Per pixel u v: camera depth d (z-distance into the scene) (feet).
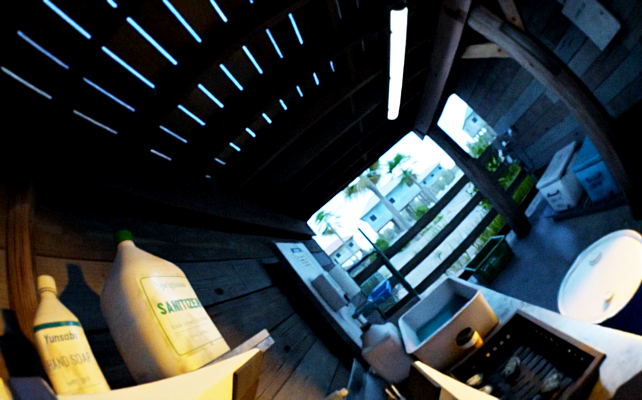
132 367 0.609
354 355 4.072
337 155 7.531
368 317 7.249
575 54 3.474
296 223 8.706
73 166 1.346
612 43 1.973
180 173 3.758
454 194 9.754
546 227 6.571
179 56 2.565
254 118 3.732
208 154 3.701
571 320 0.959
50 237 0.875
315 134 6.358
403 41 3.949
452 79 6.920
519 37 3.167
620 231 1.222
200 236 3.042
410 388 0.257
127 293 0.724
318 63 3.679
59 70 1.242
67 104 1.280
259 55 3.534
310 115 4.995
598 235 3.405
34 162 0.853
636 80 1.768
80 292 0.926
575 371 0.575
